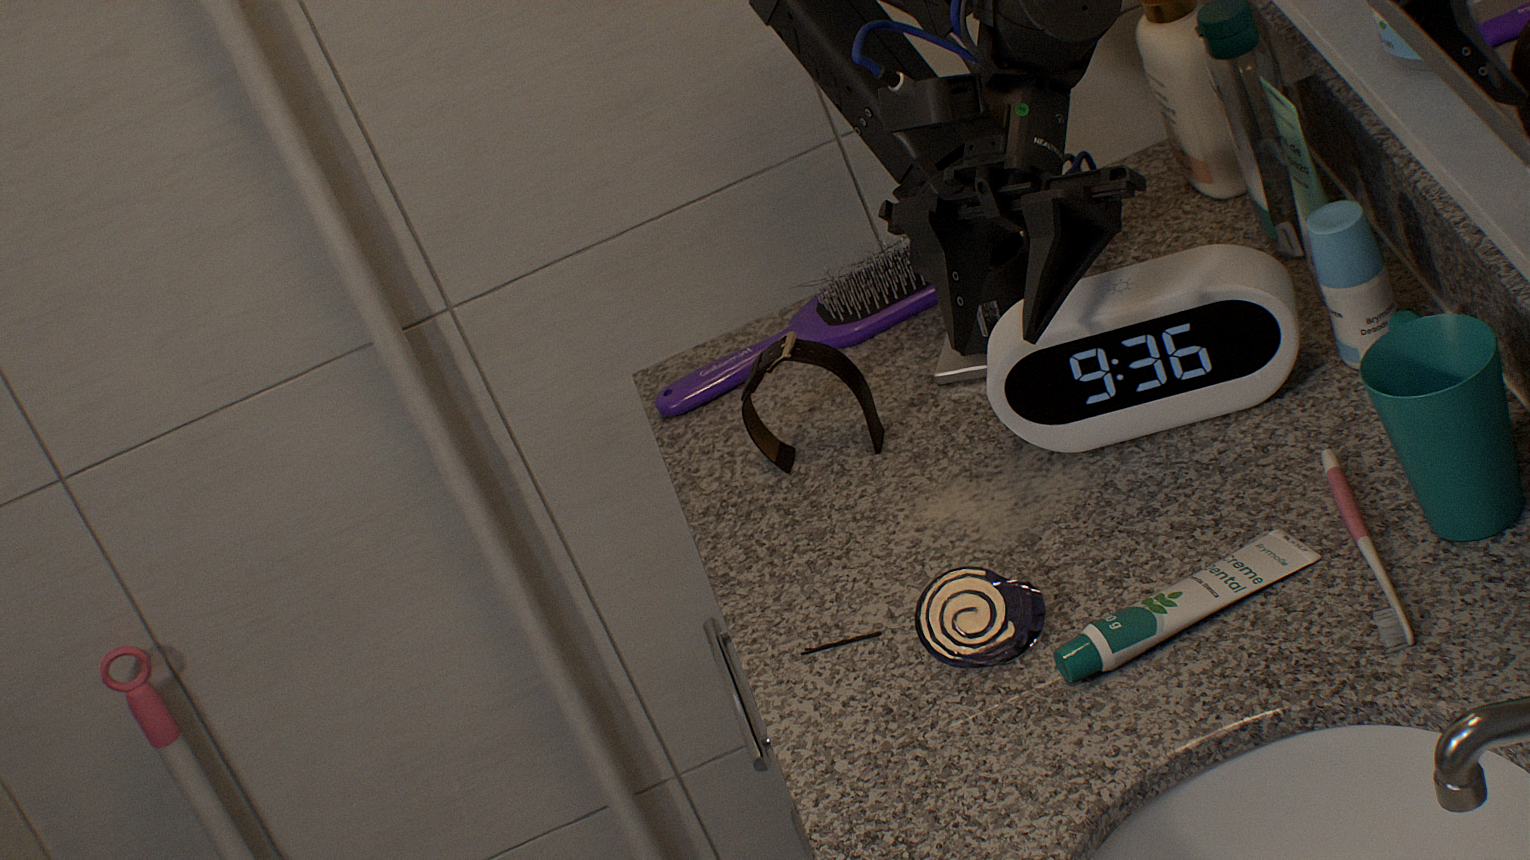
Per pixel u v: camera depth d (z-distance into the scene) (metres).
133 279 2.384
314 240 2.400
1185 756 1.859
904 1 2.006
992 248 2.196
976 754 1.912
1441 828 1.864
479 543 2.489
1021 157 1.942
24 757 2.543
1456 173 1.488
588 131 2.405
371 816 2.633
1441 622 1.863
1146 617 1.922
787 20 2.178
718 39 2.394
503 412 2.498
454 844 2.661
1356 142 2.152
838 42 2.162
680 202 2.446
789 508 2.179
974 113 1.919
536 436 2.509
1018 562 2.045
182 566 2.497
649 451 2.535
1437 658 1.840
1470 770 1.633
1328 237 2.029
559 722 2.629
